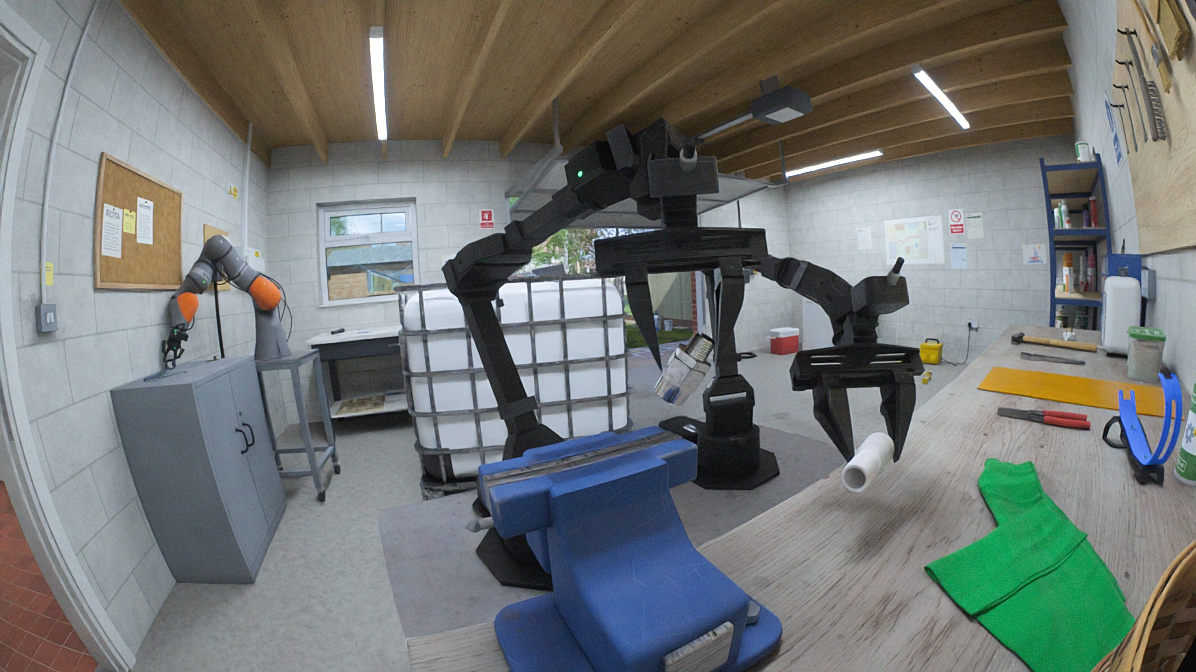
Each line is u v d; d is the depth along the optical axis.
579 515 0.216
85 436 0.680
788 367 4.414
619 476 0.227
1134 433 0.157
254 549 1.244
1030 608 0.109
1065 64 0.929
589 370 2.084
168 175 1.344
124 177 0.953
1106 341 0.462
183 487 1.024
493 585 0.456
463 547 0.541
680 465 0.257
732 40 2.133
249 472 1.423
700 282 5.144
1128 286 0.378
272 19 1.304
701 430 0.755
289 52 1.690
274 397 2.958
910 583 0.203
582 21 1.973
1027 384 0.487
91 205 0.763
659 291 9.739
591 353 2.079
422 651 0.207
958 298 3.468
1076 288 1.655
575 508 0.215
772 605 0.229
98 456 0.730
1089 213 1.184
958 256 3.412
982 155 2.879
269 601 1.062
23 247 0.412
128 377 1.018
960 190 3.247
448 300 1.950
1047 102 1.587
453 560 0.508
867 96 2.527
